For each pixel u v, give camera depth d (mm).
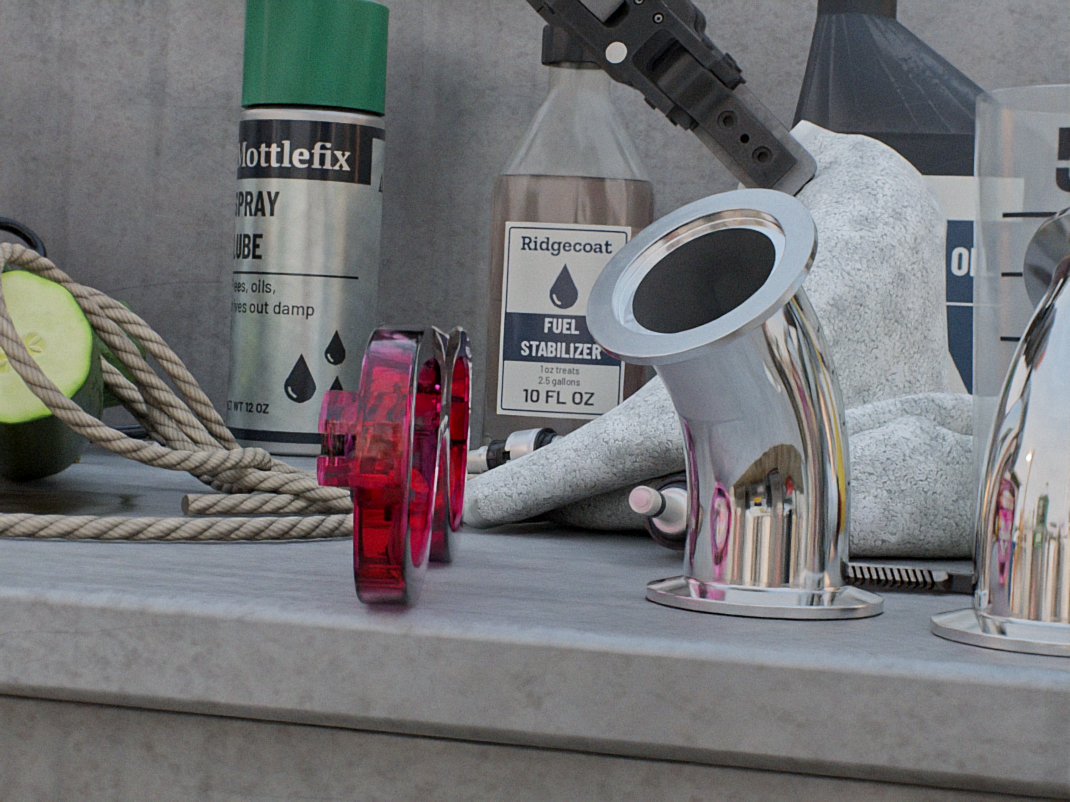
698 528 501
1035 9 990
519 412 936
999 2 994
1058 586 454
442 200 1064
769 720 439
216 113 1094
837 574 499
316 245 973
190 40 1097
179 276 1100
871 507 618
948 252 870
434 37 1064
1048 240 492
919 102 877
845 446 500
